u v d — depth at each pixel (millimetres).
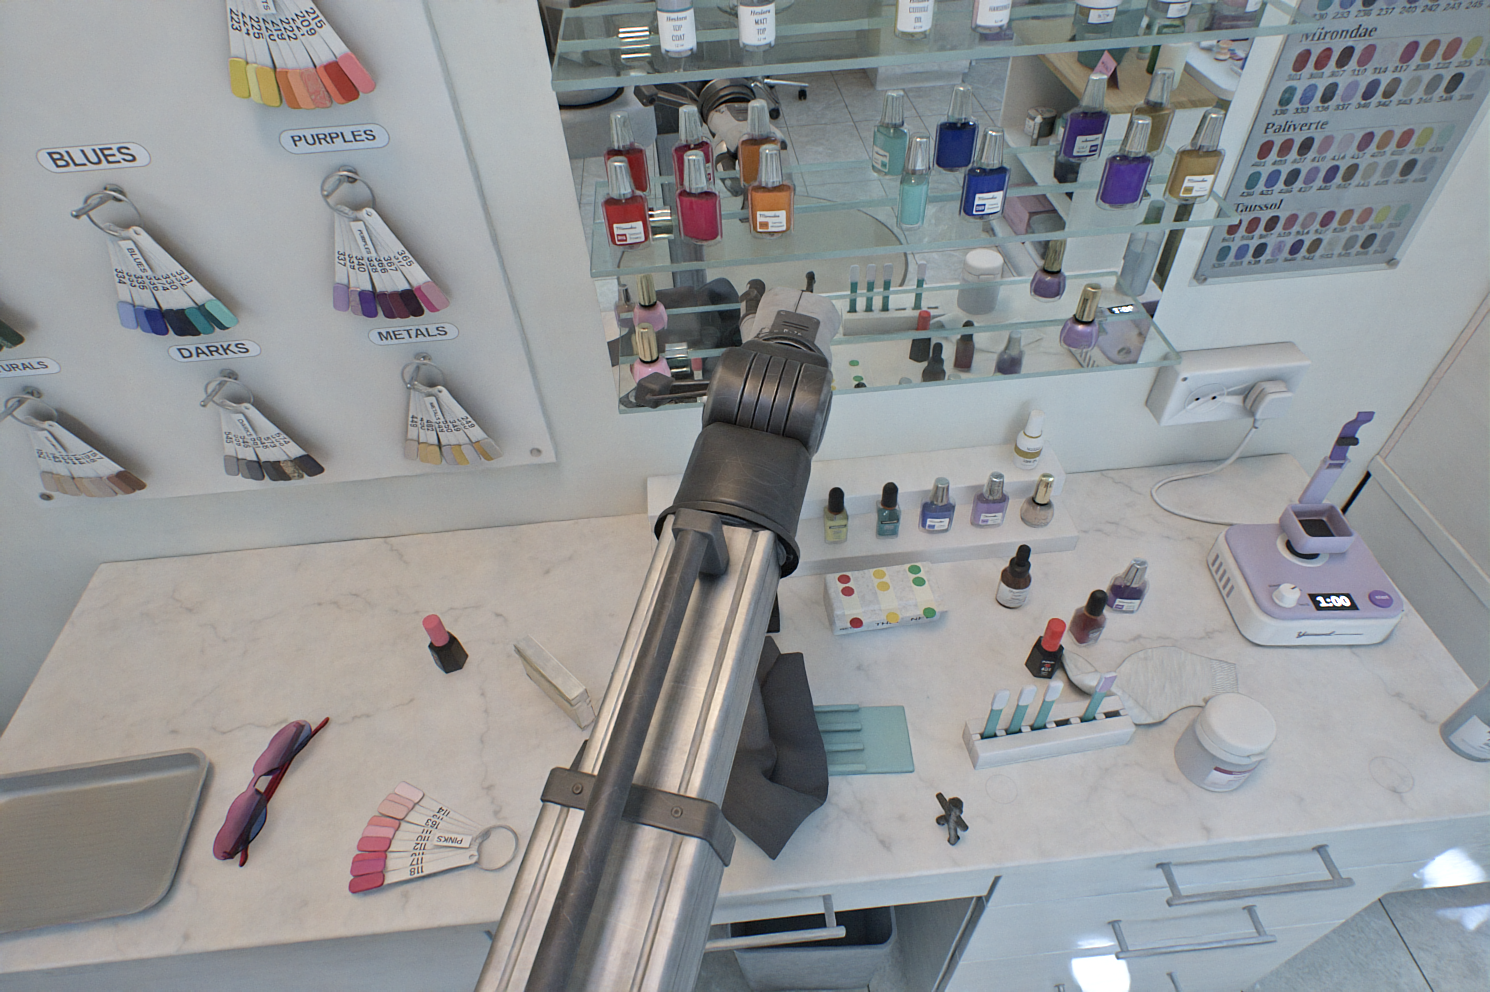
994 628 941
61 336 815
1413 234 883
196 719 908
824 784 812
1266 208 841
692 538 408
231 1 614
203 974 858
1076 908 950
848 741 846
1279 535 939
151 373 854
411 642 965
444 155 720
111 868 799
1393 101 772
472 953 882
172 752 855
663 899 355
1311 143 795
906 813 801
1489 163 830
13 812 842
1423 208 861
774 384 511
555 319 870
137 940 754
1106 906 955
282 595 1022
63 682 949
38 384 852
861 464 1041
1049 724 822
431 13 659
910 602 918
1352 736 833
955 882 852
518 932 353
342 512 1046
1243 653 904
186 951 747
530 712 895
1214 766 772
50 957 748
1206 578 975
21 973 747
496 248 795
